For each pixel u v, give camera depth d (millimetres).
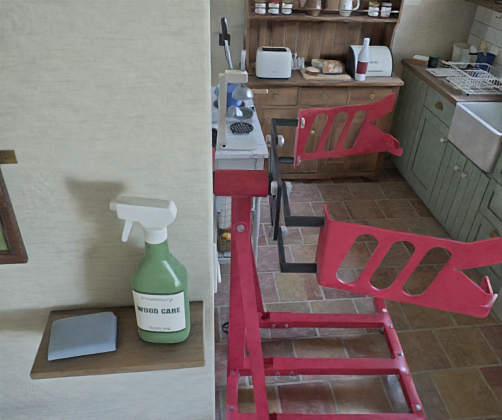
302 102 3260
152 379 1037
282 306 2529
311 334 2375
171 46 628
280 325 2280
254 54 3432
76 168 714
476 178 2731
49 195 735
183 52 634
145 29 611
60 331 809
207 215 797
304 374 2070
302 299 2582
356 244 3033
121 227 788
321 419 1846
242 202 1529
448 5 3436
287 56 3077
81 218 768
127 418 1111
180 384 1060
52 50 611
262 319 2336
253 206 2375
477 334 2429
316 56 3501
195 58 641
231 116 2142
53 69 625
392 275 2792
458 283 1159
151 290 742
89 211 762
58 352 773
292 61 3349
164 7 598
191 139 710
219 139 2221
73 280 842
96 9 589
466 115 2740
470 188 2795
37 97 644
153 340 812
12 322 883
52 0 577
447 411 2044
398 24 3238
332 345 2322
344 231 1153
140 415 1110
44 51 610
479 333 2435
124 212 676
